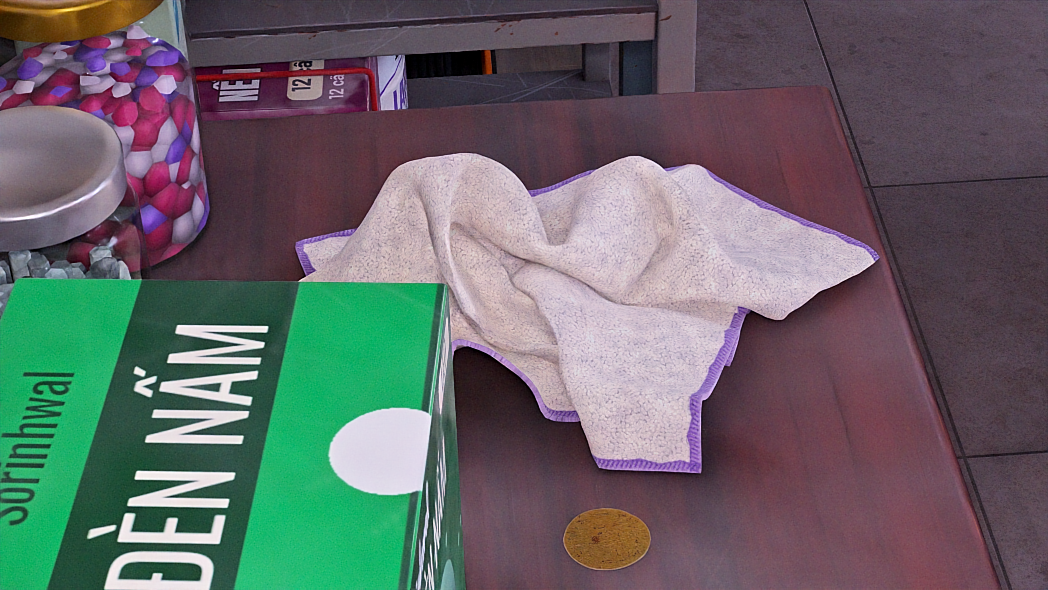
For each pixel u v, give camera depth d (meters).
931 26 2.651
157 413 0.489
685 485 0.711
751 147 0.867
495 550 0.689
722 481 0.712
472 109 0.894
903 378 0.752
